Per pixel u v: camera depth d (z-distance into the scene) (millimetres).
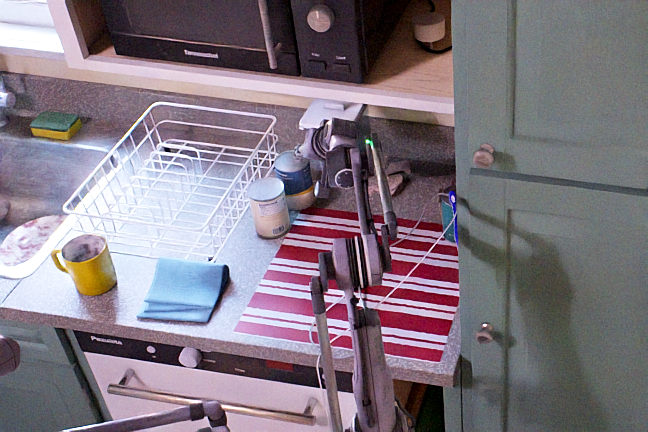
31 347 1897
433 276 1865
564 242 1465
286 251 1907
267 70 1600
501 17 1221
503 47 1250
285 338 1724
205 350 1810
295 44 1560
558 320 1585
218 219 1977
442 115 2091
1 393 2030
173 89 2170
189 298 1779
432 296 1822
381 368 1333
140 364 1884
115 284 1819
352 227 1971
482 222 1465
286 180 1956
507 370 1704
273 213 1895
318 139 1646
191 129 2214
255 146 2182
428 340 1733
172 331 1730
